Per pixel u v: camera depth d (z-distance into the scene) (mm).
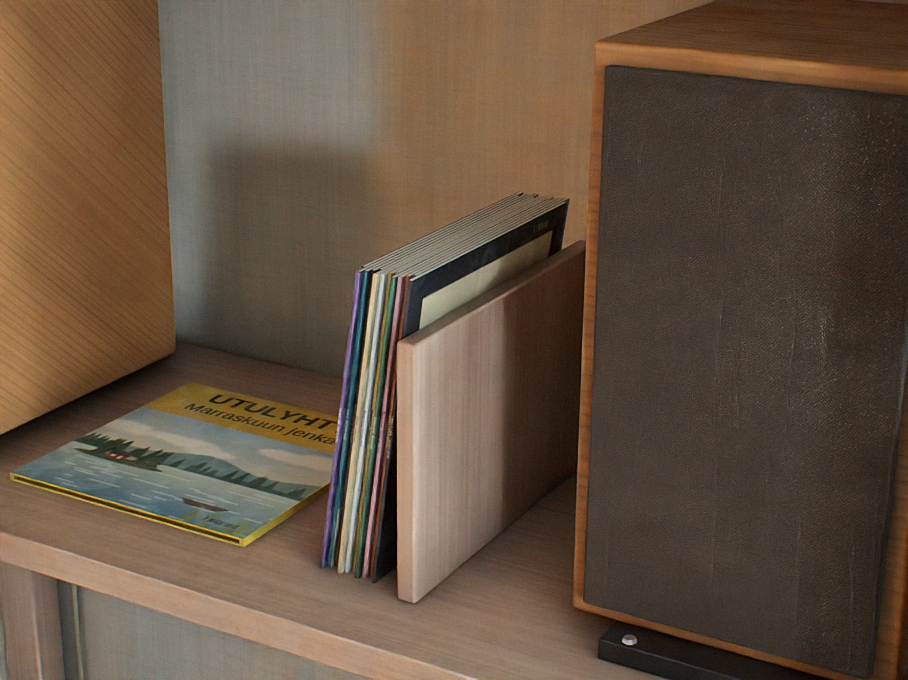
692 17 816
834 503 747
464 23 1074
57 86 1046
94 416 1122
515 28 1057
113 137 1102
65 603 1446
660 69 736
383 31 1107
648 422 784
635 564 812
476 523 925
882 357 715
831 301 719
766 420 752
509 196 989
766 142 713
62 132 1058
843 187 701
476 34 1072
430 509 872
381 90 1122
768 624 784
